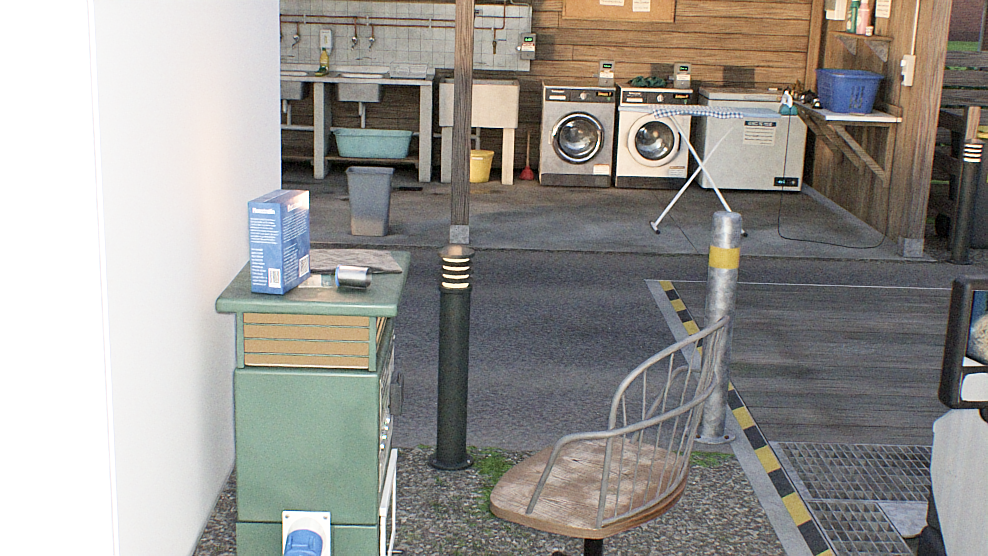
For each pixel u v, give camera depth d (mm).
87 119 1435
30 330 1497
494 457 4569
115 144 1515
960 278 2992
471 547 3847
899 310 6838
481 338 6054
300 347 1991
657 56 10770
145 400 1694
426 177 10456
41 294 1486
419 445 4662
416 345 5907
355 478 2037
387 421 2186
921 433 4961
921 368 5810
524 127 10916
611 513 2915
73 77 1423
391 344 2245
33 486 1547
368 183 8162
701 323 6447
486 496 4226
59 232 1468
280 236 1941
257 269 1964
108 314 1503
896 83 8426
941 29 7816
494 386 5356
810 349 6055
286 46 10722
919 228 8134
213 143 2113
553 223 8899
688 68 10261
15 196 1456
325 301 1944
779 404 5250
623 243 8305
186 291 1932
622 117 10284
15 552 1568
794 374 5659
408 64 10766
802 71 10807
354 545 2067
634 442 3356
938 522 3908
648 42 10740
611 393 5315
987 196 8419
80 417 1526
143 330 1673
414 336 6051
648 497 3012
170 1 1779
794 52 10768
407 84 10223
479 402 5150
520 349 5897
